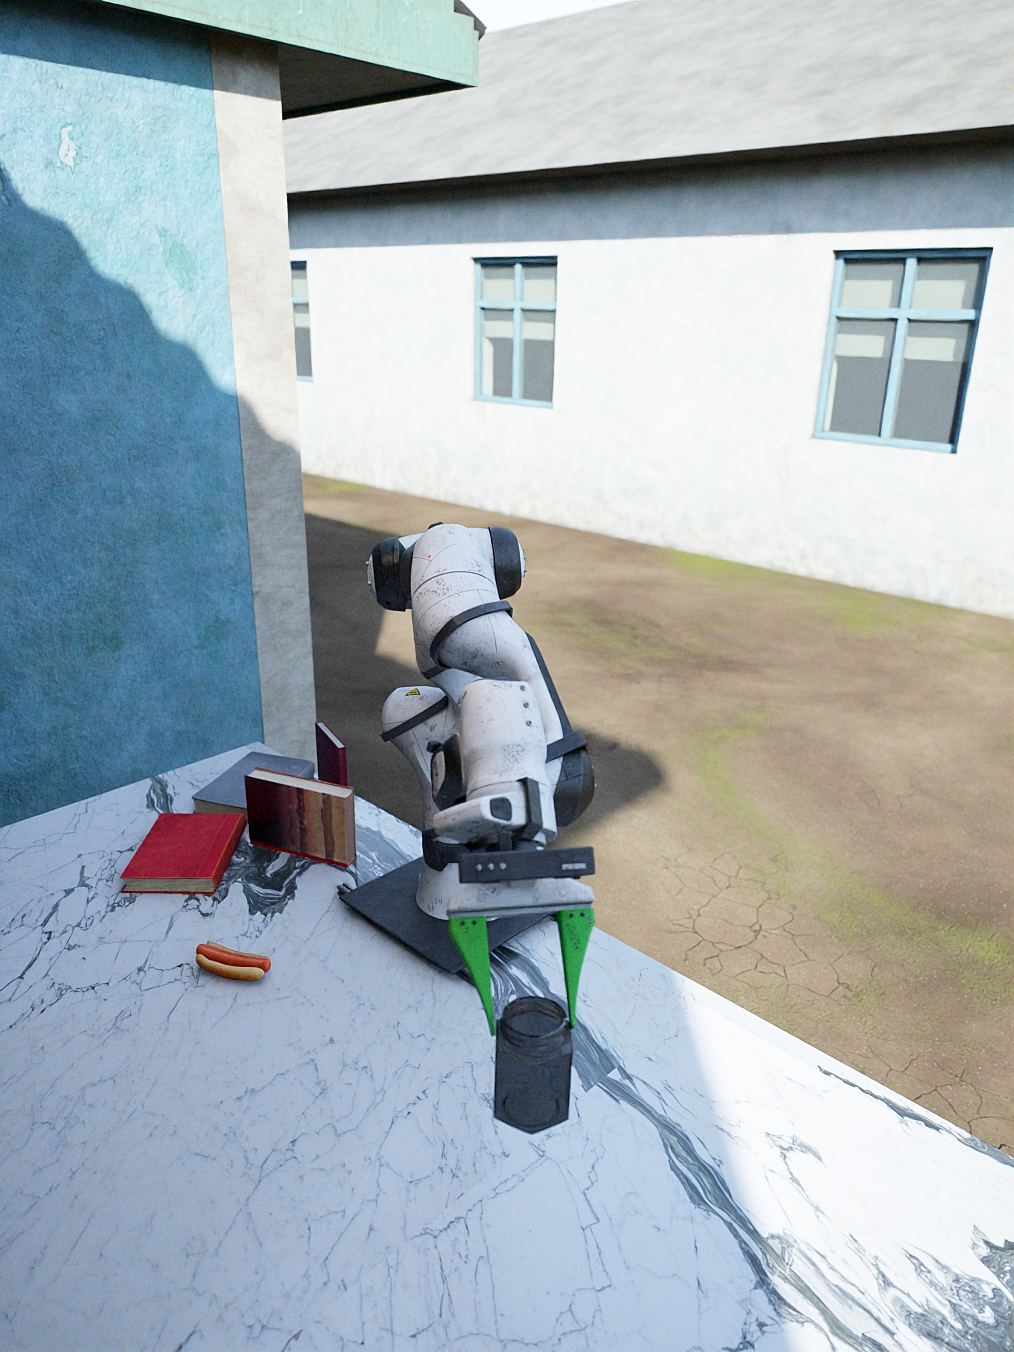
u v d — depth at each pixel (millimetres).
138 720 2755
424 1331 1031
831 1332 1038
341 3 2519
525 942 1658
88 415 2435
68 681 2575
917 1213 1176
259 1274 1088
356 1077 1365
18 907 1727
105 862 1868
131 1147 1247
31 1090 1333
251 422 2772
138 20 2288
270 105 2574
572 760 1088
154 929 1674
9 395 2290
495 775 969
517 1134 1277
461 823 919
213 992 1526
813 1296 1075
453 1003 1512
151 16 2305
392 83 2981
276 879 1824
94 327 2392
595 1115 1309
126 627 2655
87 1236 1128
